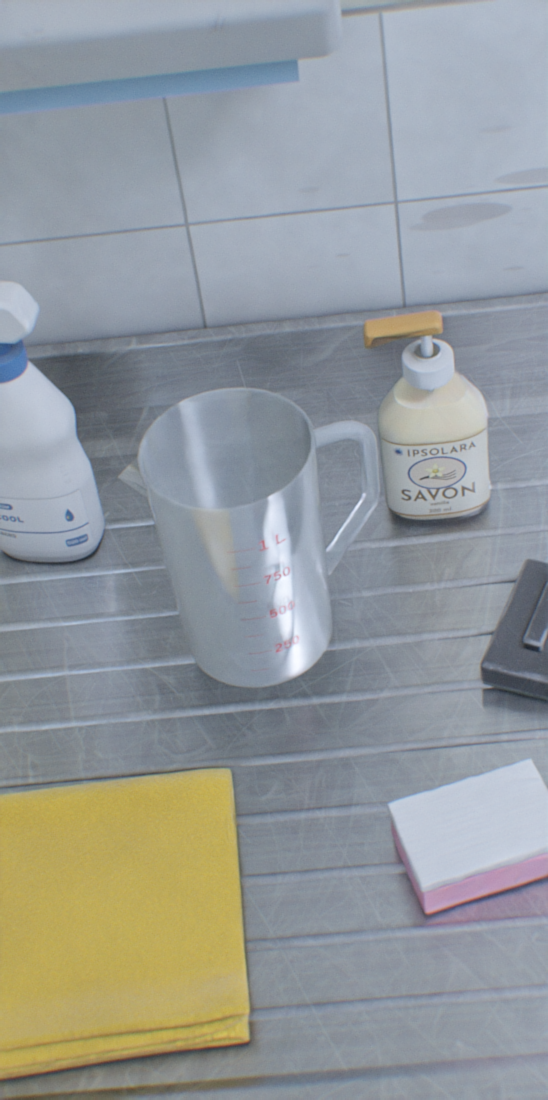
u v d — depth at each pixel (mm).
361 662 1229
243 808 1156
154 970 1066
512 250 1350
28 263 1344
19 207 1310
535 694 1186
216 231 1330
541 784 1104
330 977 1066
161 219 1321
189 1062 1038
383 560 1292
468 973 1058
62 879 1117
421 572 1280
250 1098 1011
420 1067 1017
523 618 1209
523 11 1215
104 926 1090
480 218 1329
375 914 1092
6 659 1264
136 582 1302
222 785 1150
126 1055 1040
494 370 1407
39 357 1384
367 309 1384
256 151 1284
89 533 1305
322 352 1389
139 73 1137
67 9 1068
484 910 1086
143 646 1259
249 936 1091
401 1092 1005
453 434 1249
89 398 1413
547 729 1171
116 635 1269
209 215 1320
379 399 1400
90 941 1084
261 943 1083
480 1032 1032
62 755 1200
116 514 1352
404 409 1243
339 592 1271
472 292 1376
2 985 1071
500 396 1388
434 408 1239
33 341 1395
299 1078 1020
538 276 1368
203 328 1391
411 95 1256
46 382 1238
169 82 1163
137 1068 1038
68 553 1311
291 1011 1050
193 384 1407
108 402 1416
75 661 1256
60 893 1110
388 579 1279
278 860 1126
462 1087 1003
